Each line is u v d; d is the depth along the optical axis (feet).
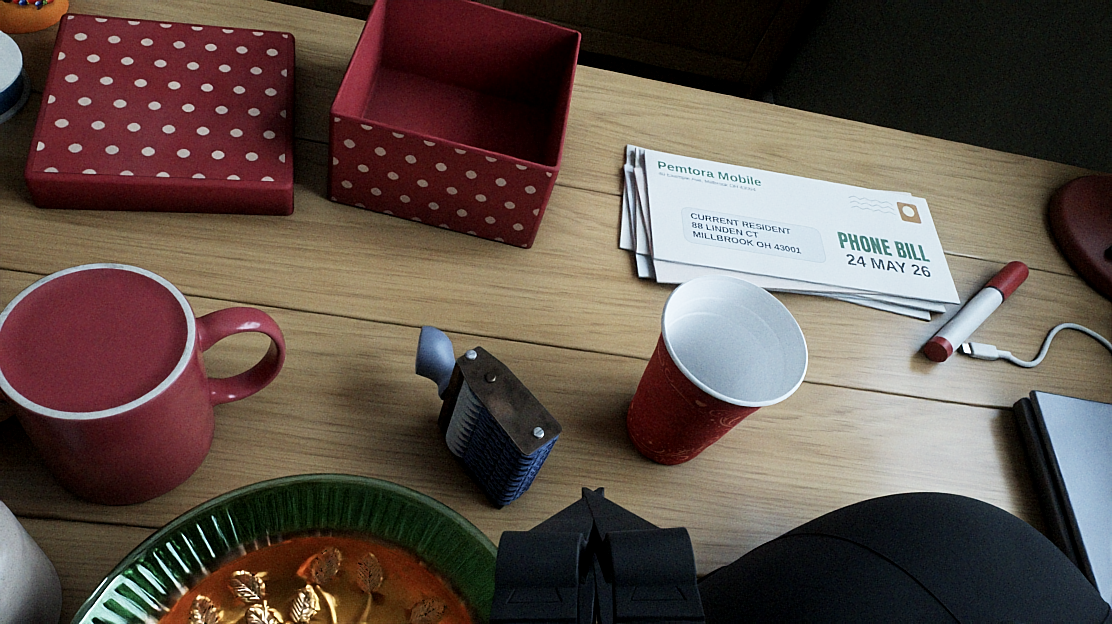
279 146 1.763
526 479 1.452
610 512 0.794
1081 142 3.144
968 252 2.237
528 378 1.700
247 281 1.671
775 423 1.781
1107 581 1.655
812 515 1.678
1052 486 1.799
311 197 1.825
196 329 1.241
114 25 1.844
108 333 1.209
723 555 1.584
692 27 5.573
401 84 2.067
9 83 1.709
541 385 1.698
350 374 1.611
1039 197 2.448
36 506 1.350
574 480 1.598
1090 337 2.164
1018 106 3.505
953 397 1.940
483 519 1.513
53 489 1.370
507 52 2.004
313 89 2.006
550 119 2.117
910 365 1.964
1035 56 3.451
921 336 2.024
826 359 1.913
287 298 1.671
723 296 1.523
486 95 2.114
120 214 1.688
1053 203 2.405
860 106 4.772
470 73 2.067
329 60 2.073
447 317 1.735
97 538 1.345
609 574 0.671
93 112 1.699
